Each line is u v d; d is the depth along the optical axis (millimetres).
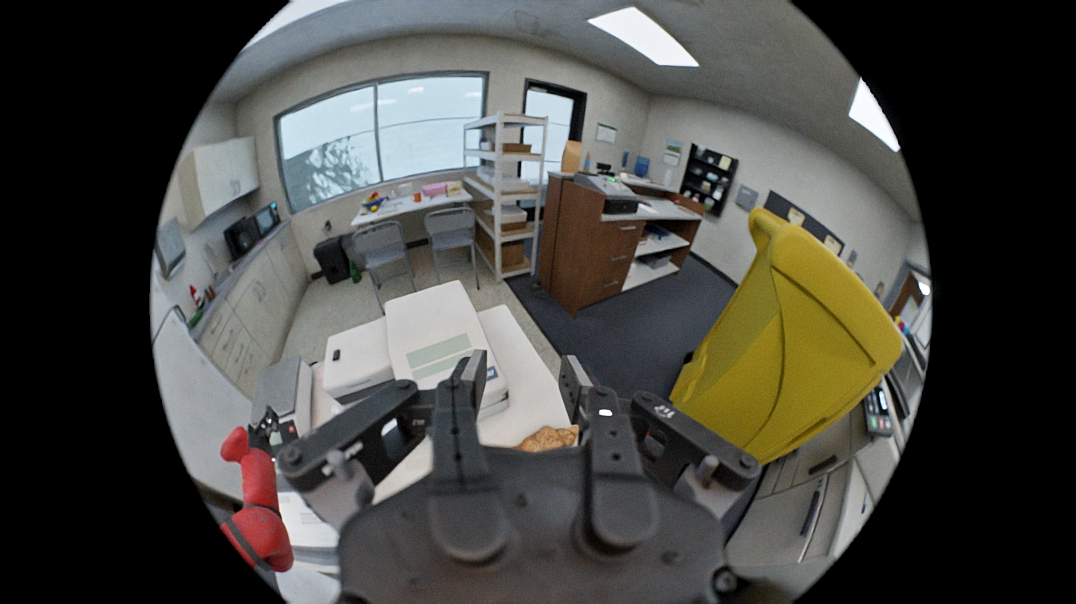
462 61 1317
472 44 1194
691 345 1676
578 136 2646
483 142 1768
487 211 2181
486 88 1715
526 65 1627
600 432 51
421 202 1733
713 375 754
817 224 1132
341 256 1755
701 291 2391
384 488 266
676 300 2171
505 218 1761
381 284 1929
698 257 3089
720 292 2451
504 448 51
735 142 1776
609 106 2442
